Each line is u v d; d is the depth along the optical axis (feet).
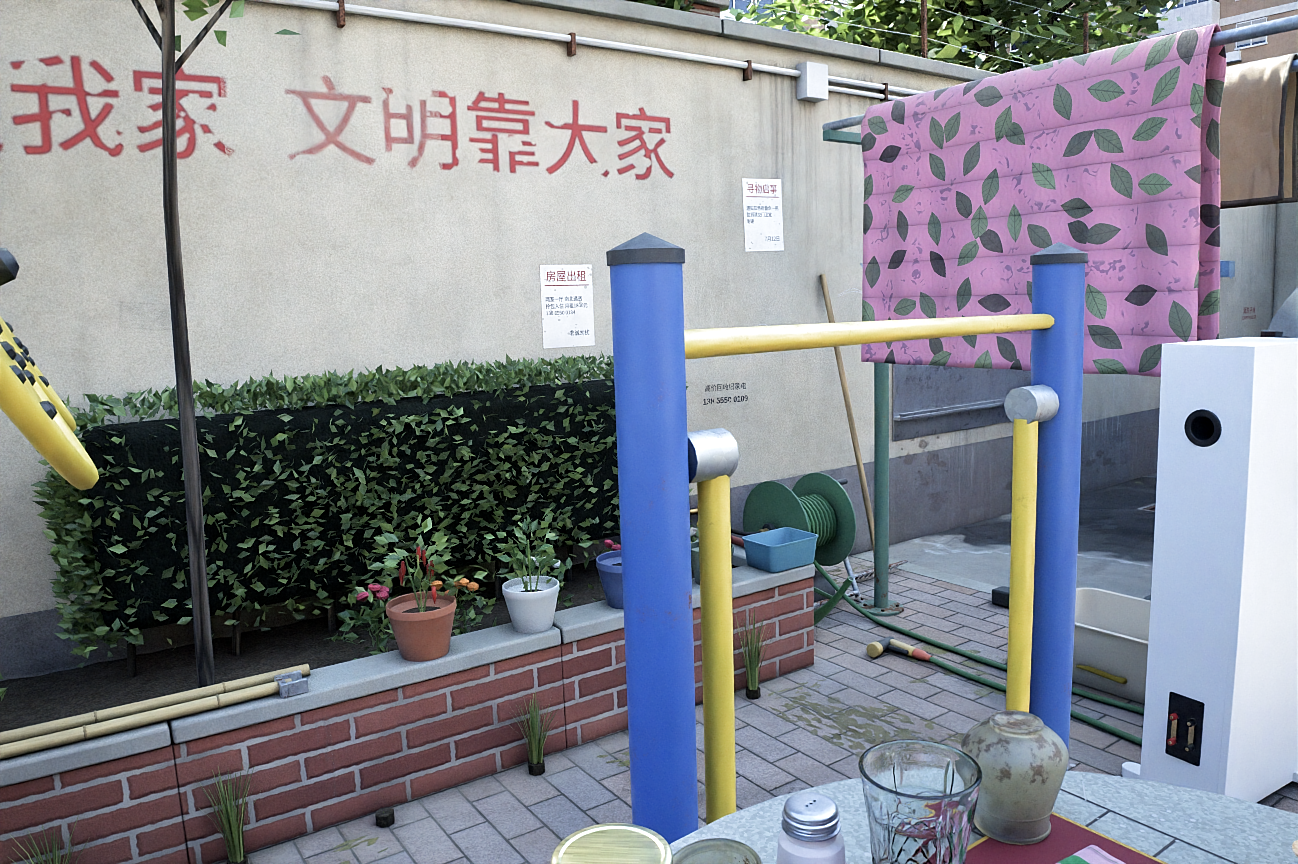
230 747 6.393
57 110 7.632
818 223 12.789
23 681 7.747
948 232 8.894
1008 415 4.713
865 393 13.636
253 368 8.765
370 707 6.961
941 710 8.494
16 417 2.487
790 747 7.917
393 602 7.417
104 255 7.952
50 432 2.593
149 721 6.109
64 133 7.683
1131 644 8.343
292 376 8.980
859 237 13.275
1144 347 7.448
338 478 8.386
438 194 9.655
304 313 8.990
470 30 9.680
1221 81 6.975
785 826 2.048
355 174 9.144
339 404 8.741
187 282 8.361
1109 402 17.622
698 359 11.808
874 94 13.072
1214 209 7.124
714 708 3.603
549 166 10.361
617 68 10.742
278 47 8.610
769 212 12.257
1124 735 7.725
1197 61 6.801
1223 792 6.252
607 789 7.332
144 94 8.005
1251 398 5.877
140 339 8.181
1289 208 21.119
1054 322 4.664
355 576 8.377
